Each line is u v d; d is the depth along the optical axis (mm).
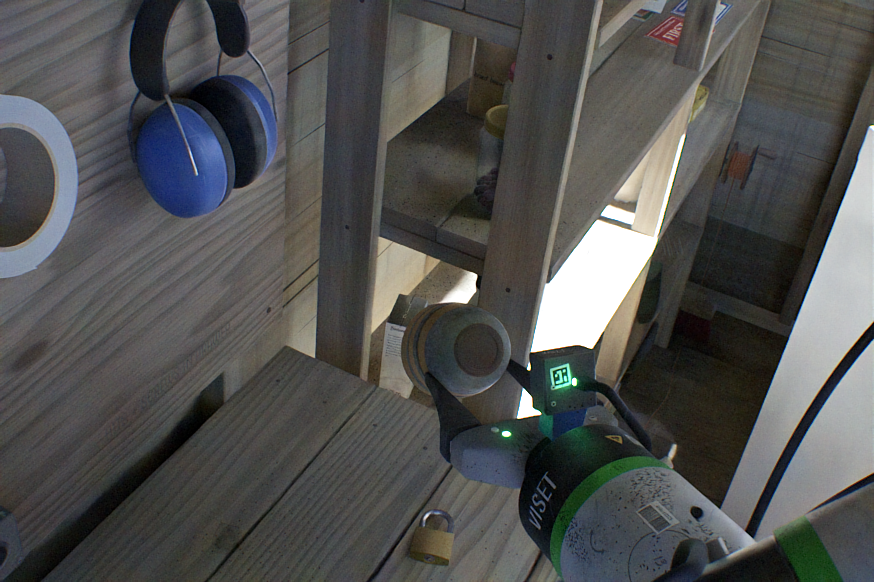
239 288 1077
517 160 1047
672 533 581
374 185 1151
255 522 1028
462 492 1089
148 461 1129
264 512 1039
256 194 1040
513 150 1043
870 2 2278
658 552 574
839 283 1708
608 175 1303
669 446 2422
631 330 2129
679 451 2412
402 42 1341
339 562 998
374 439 1137
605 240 1768
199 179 805
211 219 979
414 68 1408
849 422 1729
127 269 884
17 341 784
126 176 837
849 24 2361
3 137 664
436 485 1096
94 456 937
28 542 887
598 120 1425
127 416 965
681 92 1532
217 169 812
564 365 709
